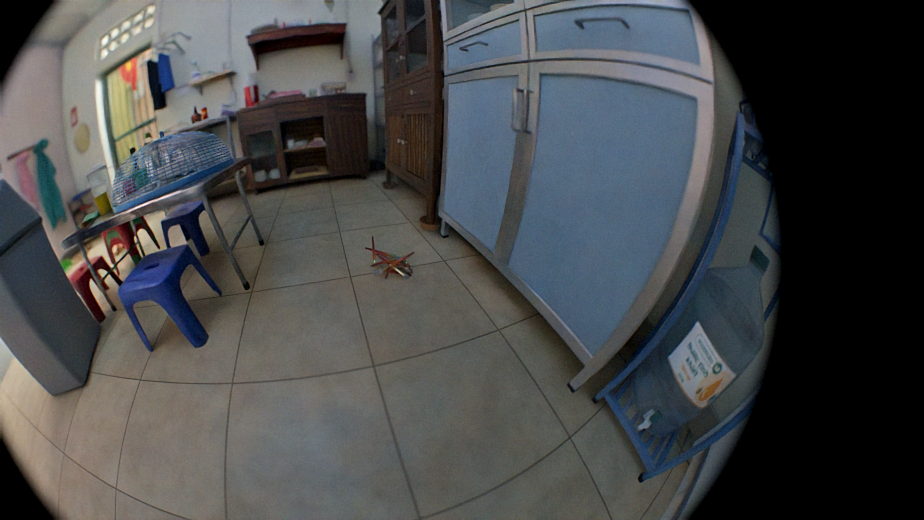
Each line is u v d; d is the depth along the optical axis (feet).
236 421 1.368
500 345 1.922
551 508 0.597
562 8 0.550
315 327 2.257
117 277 2.534
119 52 2.464
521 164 1.688
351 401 1.598
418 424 1.409
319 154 7.317
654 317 1.196
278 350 2.008
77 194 4.427
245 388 1.639
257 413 1.458
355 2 4.432
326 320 2.336
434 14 1.953
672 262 0.522
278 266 3.194
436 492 0.955
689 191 0.344
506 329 2.070
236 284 2.865
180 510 0.575
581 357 1.232
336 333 2.190
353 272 3.013
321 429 1.395
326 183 6.859
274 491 0.945
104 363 1.446
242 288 2.793
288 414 1.482
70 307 1.243
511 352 1.835
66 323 1.084
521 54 1.167
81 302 1.515
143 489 0.560
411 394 1.627
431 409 1.501
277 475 1.054
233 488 0.894
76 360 1.062
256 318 2.352
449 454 1.180
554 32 0.768
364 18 4.870
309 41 5.029
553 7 0.607
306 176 6.489
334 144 6.109
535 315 2.166
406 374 1.786
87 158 4.059
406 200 5.230
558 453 0.945
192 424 1.250
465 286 2.676
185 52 3.914
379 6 4.634
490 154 2.077
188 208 3.438
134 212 1.504
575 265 1.325
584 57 0.673
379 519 0.823
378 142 7.573
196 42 3.855
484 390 1.571
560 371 1.543
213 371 1.739
